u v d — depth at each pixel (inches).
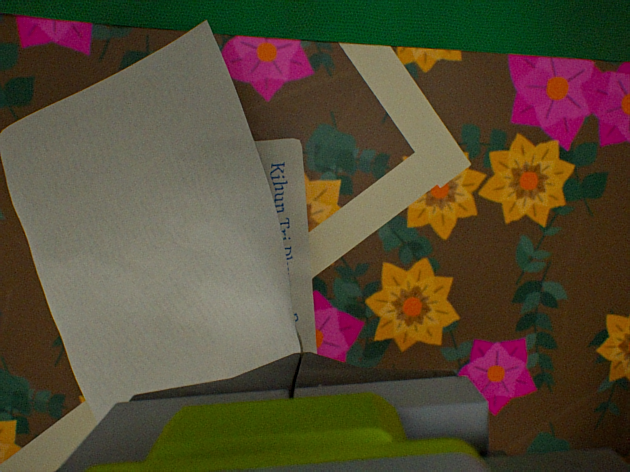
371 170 9.60
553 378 10.34
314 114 9.41
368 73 9.38
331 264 9.75
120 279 7.53
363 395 2.44
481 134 9.67
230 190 6.56
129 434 3.07
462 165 9.70
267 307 6.48
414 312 9.97
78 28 8.95
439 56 9.45
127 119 7.76
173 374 7.75
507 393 10.31
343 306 9.86
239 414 2.34
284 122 9.39
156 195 7.25
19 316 9.44
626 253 10.15
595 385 10.42
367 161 9.58
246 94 9.28
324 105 9.40
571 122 9.77
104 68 9.06
